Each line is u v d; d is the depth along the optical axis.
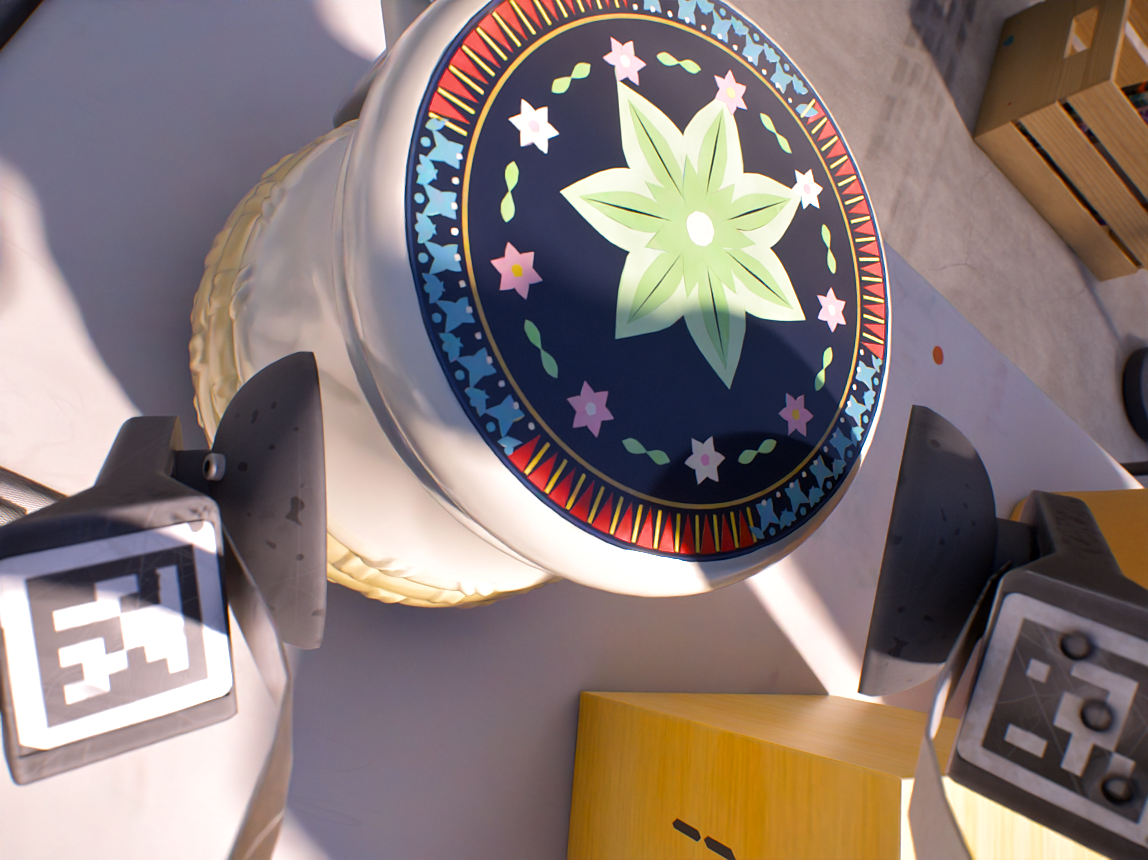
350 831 0.192
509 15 0.110
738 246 0.127
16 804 0.161
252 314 0.146
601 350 0.112
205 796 0.178
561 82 0.113
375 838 0.195
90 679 0.078
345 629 0.197
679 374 0.118
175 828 0.174
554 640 0.226
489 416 0.102
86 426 0.174
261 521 0.099
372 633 0.200
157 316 0.183
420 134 0.101
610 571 0.111
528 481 0.104
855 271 0.141
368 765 0.196
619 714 0.211
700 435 0.119
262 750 0.184
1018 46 1.723
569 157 0.113
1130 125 1.534
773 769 0.167
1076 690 0.081
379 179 0.100
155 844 0.172
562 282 0.110
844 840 0.150
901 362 0.317
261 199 0.158
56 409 0.171
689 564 0.116
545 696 0.222
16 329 0.169
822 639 0.278
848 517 0.292
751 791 0.170
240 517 0.100
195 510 0.084
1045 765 0.083
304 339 0.138
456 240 0.102
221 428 0.108
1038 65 1.642
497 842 0.211
